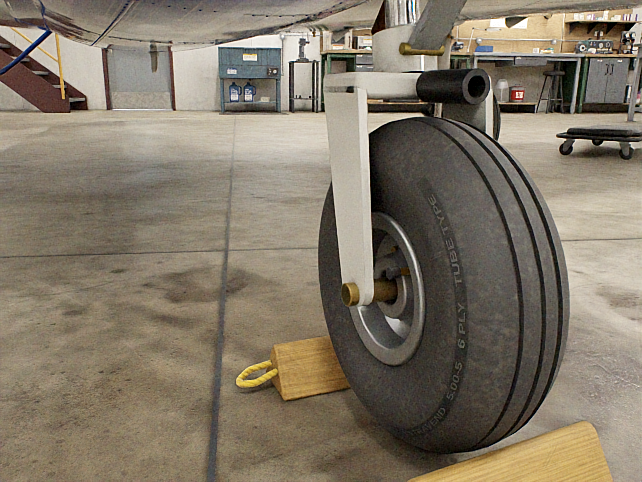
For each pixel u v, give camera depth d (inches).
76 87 345.01
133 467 23.65
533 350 18.42
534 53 347.64
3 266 49.47
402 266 23.22
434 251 19.29
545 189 89.72
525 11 89.12
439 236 19.05
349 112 22.31
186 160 120.49
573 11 103.14
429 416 20.77
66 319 38.45
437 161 19.85
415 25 22.82
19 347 34.32
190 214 70.07
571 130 132.77
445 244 18.86
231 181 94.47
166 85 353.90
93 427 26.38
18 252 53.61
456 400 19.50
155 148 142.70
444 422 20.34
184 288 44.50
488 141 20.59
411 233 21.28
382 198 22.88
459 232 18.60
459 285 18.50
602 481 21.98
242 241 58.11
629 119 278.65
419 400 21.14
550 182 96.46
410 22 23.35
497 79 379.20
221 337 35.86
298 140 167.68
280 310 40.30
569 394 29.62
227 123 240.37
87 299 42.05
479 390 18.92
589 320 39.10
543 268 18.37
